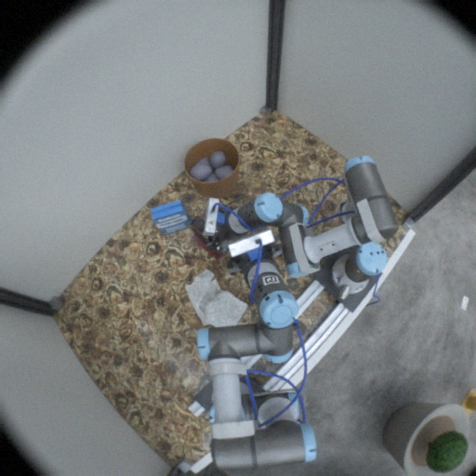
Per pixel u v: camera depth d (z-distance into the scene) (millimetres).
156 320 886
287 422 429
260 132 1116
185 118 840
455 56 403
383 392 1484
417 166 807
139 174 869
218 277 932
